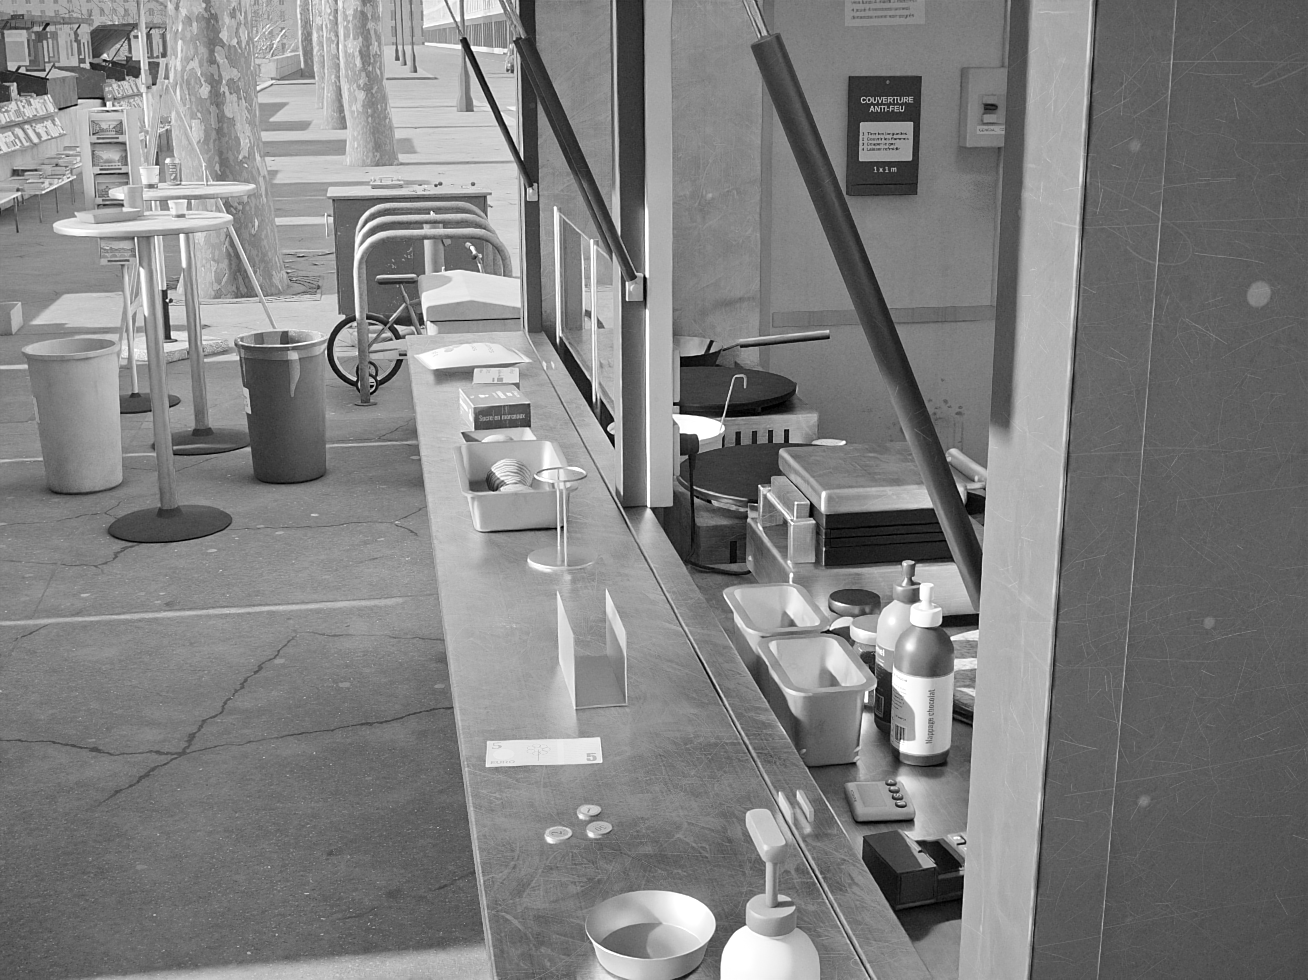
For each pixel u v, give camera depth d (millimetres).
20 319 9859
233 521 5847
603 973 1283
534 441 2705
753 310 4186
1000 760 984
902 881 1509
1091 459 865
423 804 3686
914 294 4251
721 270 4143
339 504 6054
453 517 2504
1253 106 835
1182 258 851
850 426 4320
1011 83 912
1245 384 877
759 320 4197
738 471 2844
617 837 1503
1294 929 984
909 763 1819
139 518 5776
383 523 5816
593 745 1697
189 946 3105
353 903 3262
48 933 3147
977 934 1038
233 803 3691
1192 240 849
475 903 3262
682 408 3370
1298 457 895
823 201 939
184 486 6306
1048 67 852
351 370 8481
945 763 1825
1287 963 990
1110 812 928
